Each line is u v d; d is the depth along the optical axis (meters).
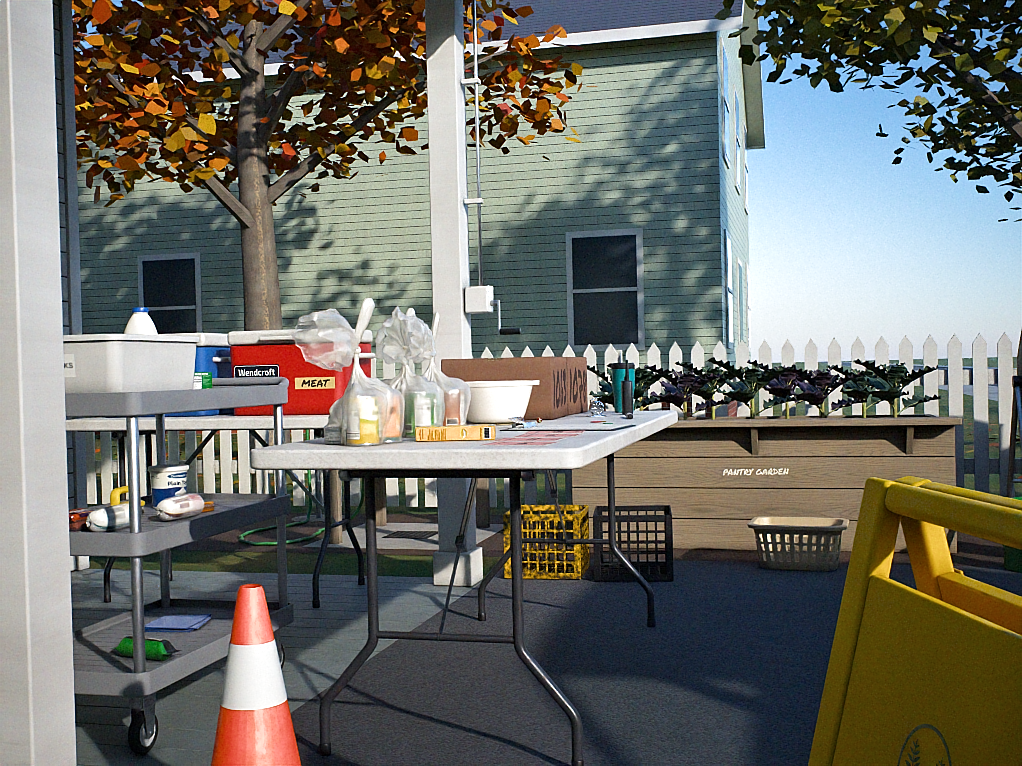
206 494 3.495
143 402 2.664
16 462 2.070
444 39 4.707
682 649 3.596
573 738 2.523
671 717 2.907
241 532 6.497
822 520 5.072
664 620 4.009
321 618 4.179
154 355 2.821
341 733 2.843
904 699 1.174
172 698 3.187
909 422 5.160
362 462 2.432
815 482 5.369
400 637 2.625
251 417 4.362
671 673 3.321
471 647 3.688
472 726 2.873
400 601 4.449
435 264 4.741
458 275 4.716
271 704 2.010
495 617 4.123
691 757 2.609
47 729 2.117
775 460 5.414
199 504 3.098
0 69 2.058
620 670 3.367
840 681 1.324
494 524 6.554
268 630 2.037
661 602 4.313
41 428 2.117
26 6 2.098
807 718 2.873
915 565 1.361
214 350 4.650
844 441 5.331
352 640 3.823
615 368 3.982
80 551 2.680
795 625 3.885
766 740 2.713
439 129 4.722
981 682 1.039
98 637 3.129
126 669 2.779
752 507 5.447
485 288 4.706
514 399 3.286
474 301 4.719
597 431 2.881
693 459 5.513
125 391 2.709
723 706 2.990
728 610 4.146
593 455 2.449
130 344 2.719
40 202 2.126
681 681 3.234
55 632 2.145
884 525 1.314
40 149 2.129
